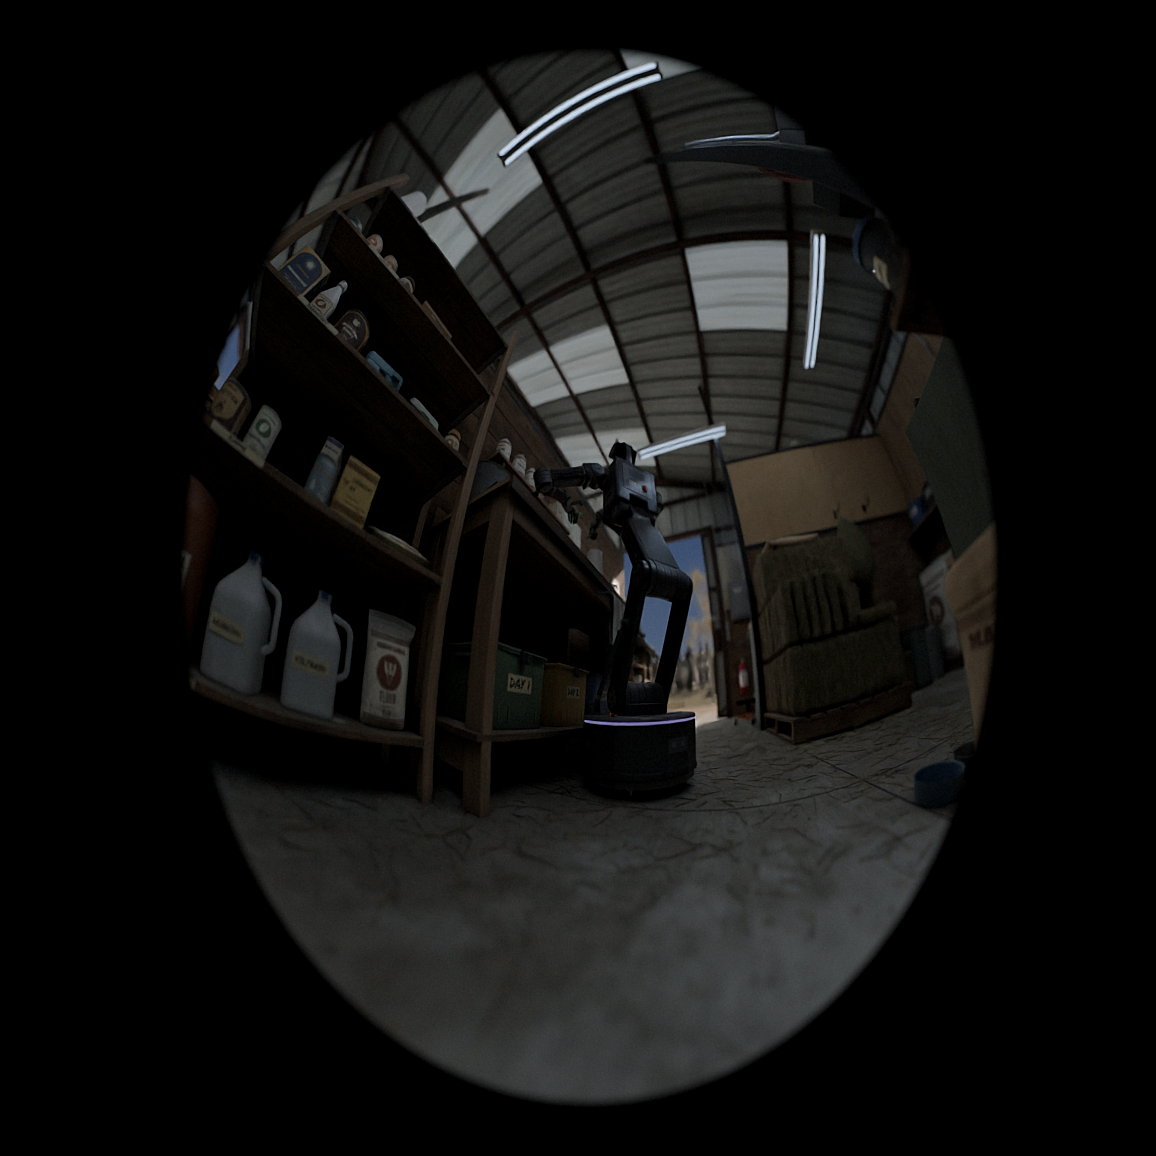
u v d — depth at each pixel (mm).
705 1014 91
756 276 1700
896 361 1094
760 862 312
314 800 278
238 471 209
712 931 200
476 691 679
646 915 260
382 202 399
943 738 244
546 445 2254
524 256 2331
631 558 1139
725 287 1978
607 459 5649
